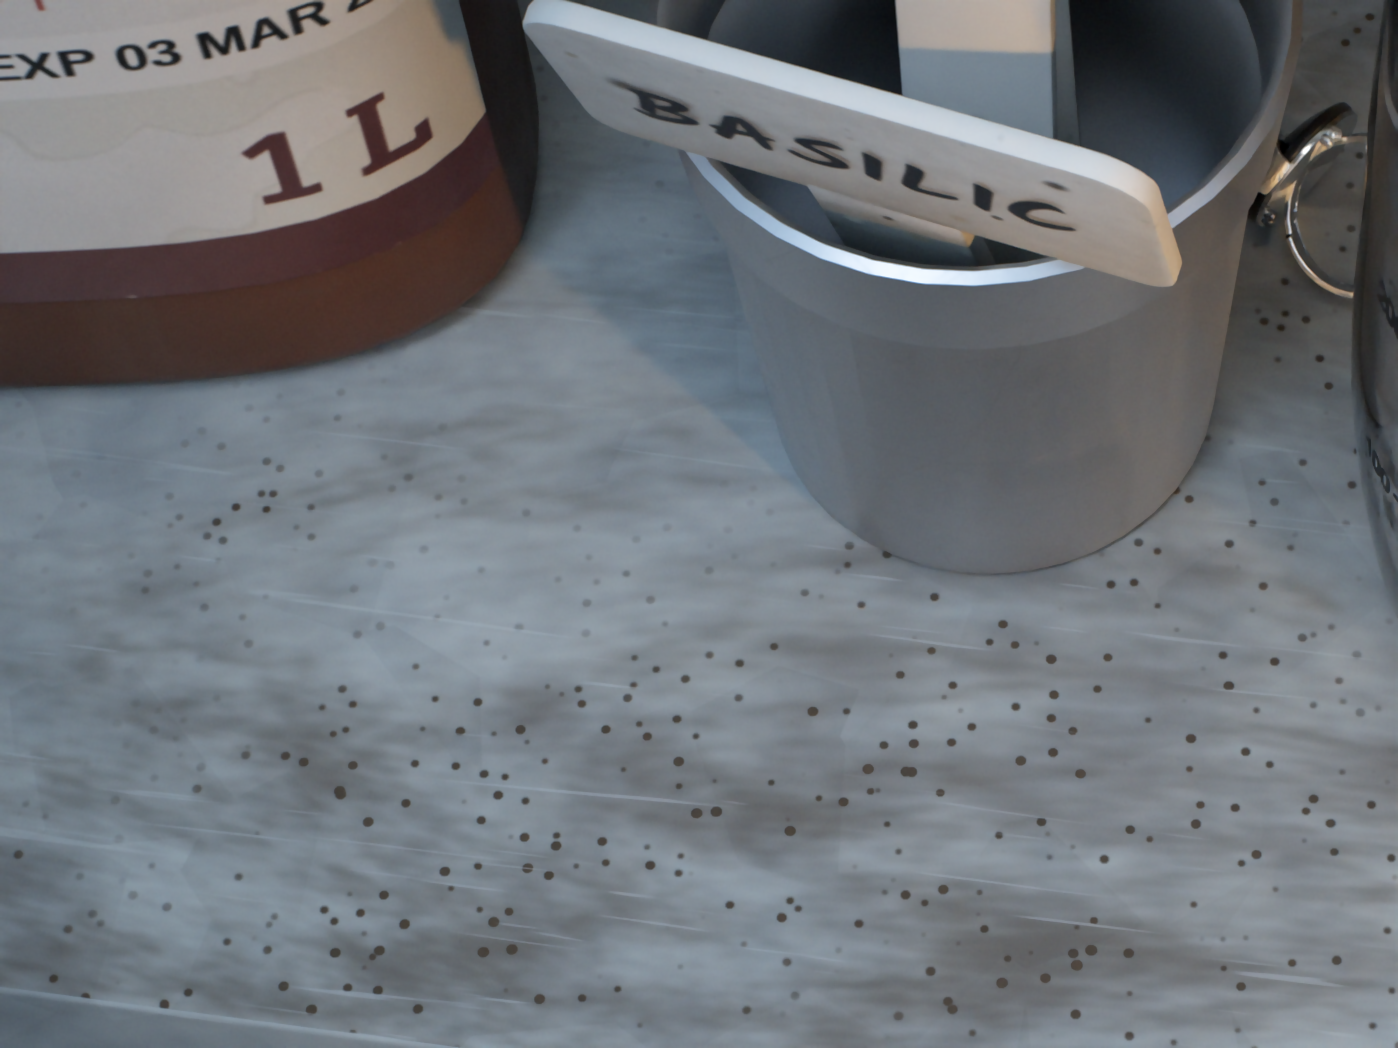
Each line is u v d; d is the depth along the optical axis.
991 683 0.433
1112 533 0.437
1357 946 0.418
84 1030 0.429
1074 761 0.429
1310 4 0.472
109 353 0.445
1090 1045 0.414
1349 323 0.453
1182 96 0.422
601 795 0.430
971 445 0.409
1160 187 0.438
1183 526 0.441
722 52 0.338
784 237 0.376
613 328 0.456
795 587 0.440
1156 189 0.337
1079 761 0.429
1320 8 0.472
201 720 0.436
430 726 0.434
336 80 0.407
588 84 0.359
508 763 0.432
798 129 0.349
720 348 0.454
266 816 0.430
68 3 0.387
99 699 0.438
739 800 0.429
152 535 0.447
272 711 0.436
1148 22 0.418
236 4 0.392
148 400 0.454
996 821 0.426
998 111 0.398
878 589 0.439
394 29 0.406
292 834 0.429
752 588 0.440
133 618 0.442
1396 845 0.422
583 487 0.447
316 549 0.445
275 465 0.450
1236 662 0.433
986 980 0.418
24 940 0.425
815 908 0.422
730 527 0.443
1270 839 0.423
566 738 0.433
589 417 0.451
